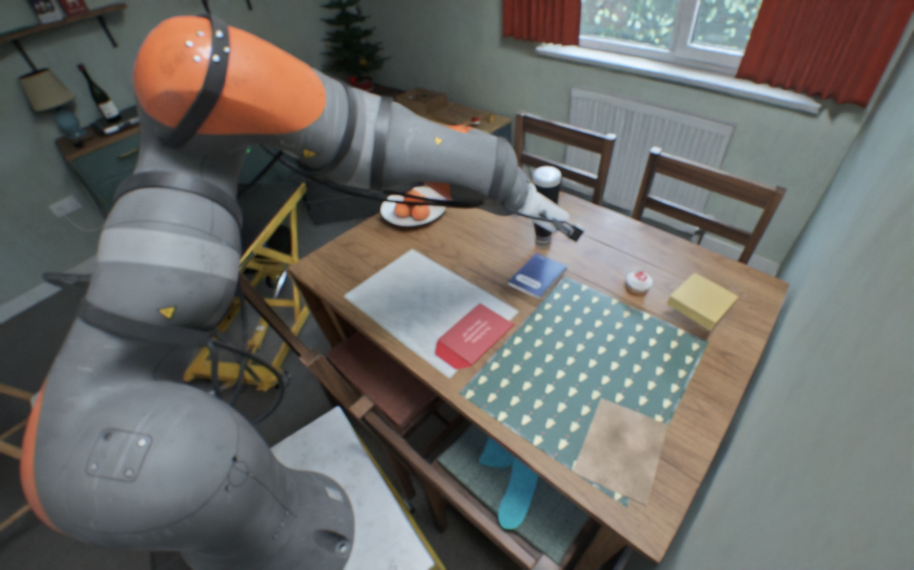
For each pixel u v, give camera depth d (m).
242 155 0.495
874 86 1.308
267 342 1.973
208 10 2.317
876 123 1.091
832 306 0.586
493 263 1.162
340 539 0.643
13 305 2.200
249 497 0.399
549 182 1.012
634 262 1.131
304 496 0.574
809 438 0.392
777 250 1.988
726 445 0.793
